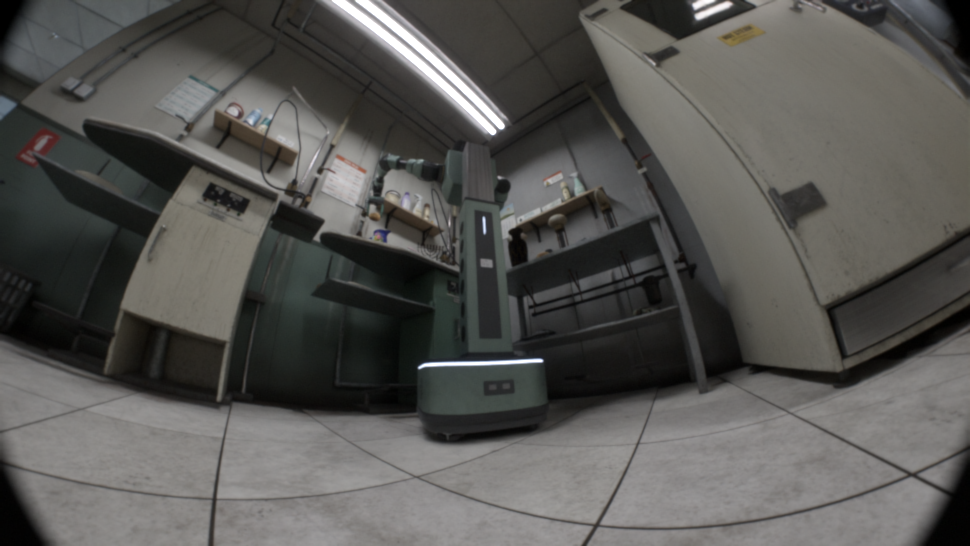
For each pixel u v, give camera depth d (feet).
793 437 0.513
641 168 4.810
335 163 5.706
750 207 1.504
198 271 1.854
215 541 0.234
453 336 4.839
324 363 4.090
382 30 4.445
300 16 4.352
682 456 0.898
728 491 0.457
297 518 0.520
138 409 0.708
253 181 2.629
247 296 3.051
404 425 2.778
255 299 3.148
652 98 2.852
